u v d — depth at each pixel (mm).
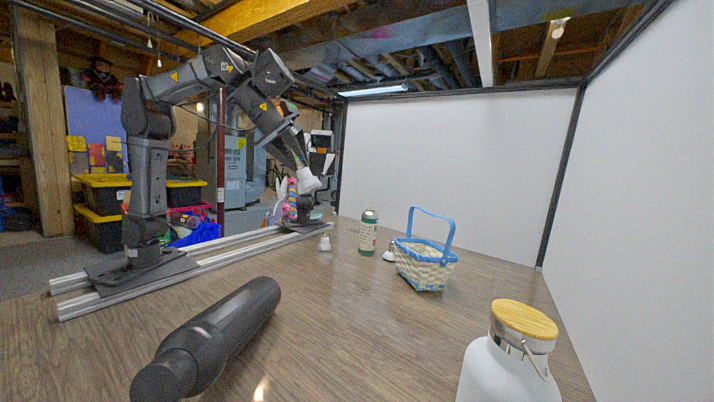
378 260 857
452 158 1063
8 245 2182
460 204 1060
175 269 602
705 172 271
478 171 1008
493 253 1003
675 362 262
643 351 311
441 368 426
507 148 944
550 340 172
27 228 2518
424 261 627
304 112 5886
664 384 270
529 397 172
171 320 476
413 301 624
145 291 549
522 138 914
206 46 2171
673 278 287
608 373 375
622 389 336
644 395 295
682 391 247
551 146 868
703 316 241
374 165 1290
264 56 449
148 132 514
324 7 1423
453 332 522
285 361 409
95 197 2172
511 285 766
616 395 346
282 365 401
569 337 542
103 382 345
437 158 1099
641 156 402
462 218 1060
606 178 514
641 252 354
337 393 363
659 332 291
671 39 383
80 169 2519
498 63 2844
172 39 1975
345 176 1407
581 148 717
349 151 1375
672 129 339
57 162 2365
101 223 2111
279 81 455
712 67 291
